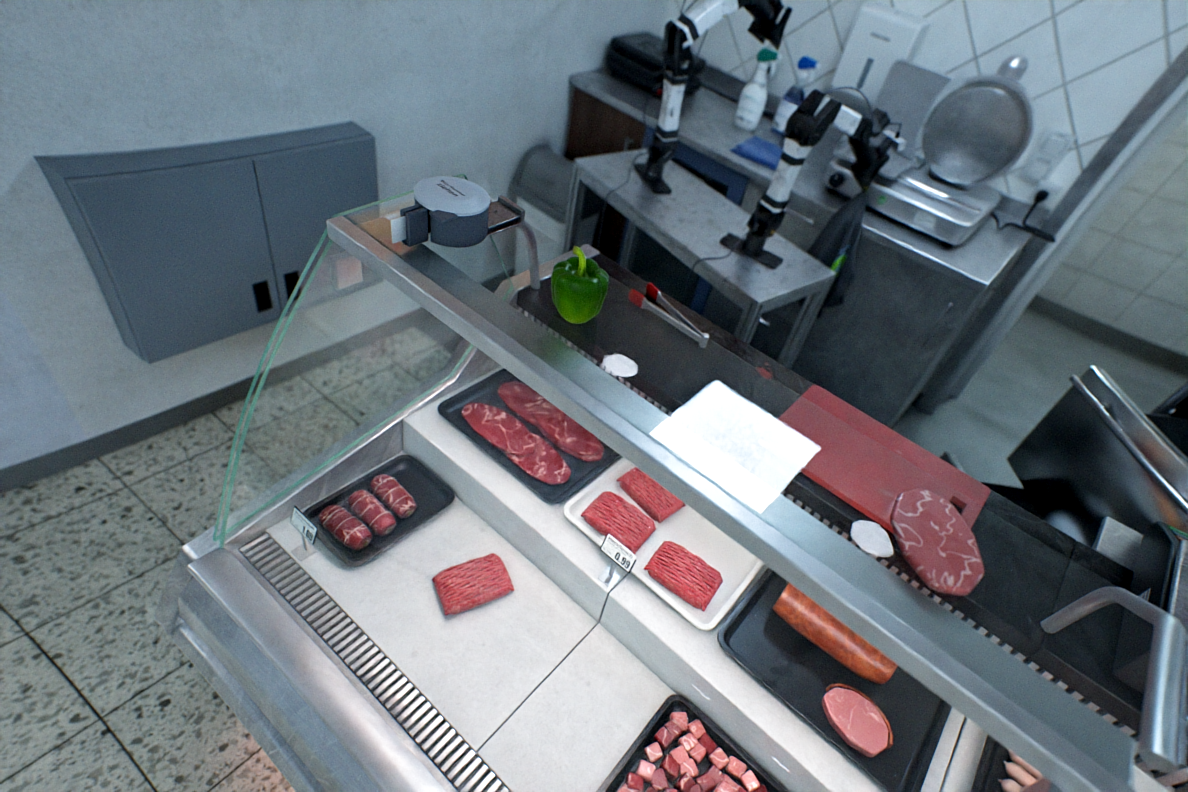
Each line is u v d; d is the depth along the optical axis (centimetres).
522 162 276.1
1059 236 252.4
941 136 234.0
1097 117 234.1
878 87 256.5
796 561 78.0
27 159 164.9
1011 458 216.0
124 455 214.0
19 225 169.8
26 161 164.9
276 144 193.1
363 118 216.3
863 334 247.3
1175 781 114.3
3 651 173.4
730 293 203.0
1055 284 385.6
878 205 233.2
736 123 271.8
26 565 187.3
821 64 275.8
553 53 264.6
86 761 160.2
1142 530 173.7
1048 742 68.9
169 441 220.3
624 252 286.9
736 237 219.4
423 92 228.2
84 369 195.5
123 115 171.3
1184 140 336.9
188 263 187.2
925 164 251.6
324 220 211.2
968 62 247.2
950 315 226.2
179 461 215.7
